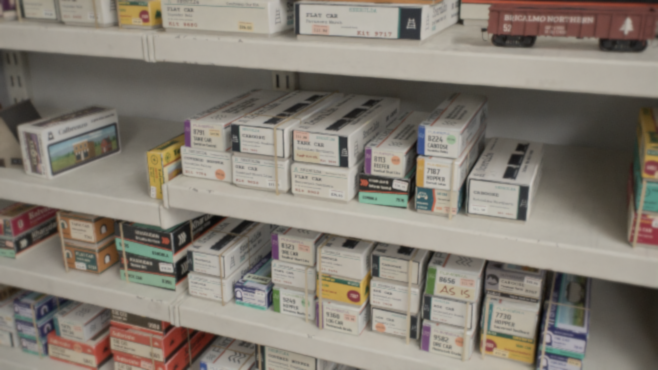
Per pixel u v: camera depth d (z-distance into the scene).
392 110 0.632
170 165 0.616
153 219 0.614
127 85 0.903
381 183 0.539
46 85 0.957
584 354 0.516
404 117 0.617
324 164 0.547
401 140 0.550
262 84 0.826
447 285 0.541
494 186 0.506
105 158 0.731
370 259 0.584
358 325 0.584
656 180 0.457
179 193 0.592
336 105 0.624
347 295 0.580
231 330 0.622
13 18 0.633
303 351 0.598
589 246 0.474
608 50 0.454
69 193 0.643
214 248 0.634
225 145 0.585
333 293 0.584
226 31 0.536
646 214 0.468
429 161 0.510
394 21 0.482
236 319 0.617
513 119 0.724
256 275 0.645
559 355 0.525
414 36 0.480
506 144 0.592
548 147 0.690
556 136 0.713
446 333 0.553
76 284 0.681
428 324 0.559
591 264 0.474
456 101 0.583
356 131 0.546
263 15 0.518
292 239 0.594
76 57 0.920
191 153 0.600
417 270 0.552
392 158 0.529
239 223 0.688
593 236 0.490
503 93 0.719
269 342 0.610
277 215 0.561
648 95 0.425
